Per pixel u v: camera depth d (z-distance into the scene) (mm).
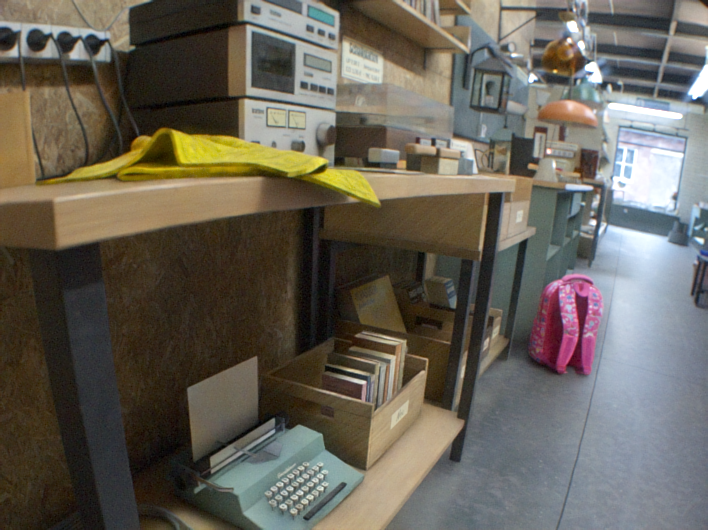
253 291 1422
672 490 1428
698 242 7842
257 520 1015
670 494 1410
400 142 964
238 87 711
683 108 8870
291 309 1610
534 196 2217
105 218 295
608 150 7558
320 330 1756
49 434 991
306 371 1464
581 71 7754
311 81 829
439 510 1349
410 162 950
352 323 1732
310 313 1621
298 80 799
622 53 6166
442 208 1364
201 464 1037
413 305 1953
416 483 1211
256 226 1348
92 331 337
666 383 2184
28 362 905
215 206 371
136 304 1088
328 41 827
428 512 1341
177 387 1277
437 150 799
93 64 684
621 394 2044
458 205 1337
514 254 2386
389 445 1343
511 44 2412
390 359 1326
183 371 1279
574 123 2624
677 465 1555
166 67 755
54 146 804
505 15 2644
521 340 2545
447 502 1379
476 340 1371
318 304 1741
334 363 1317
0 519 939
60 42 686
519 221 1750
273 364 1614
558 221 2782
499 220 1207
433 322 1962
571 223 3232
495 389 2033
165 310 1166
